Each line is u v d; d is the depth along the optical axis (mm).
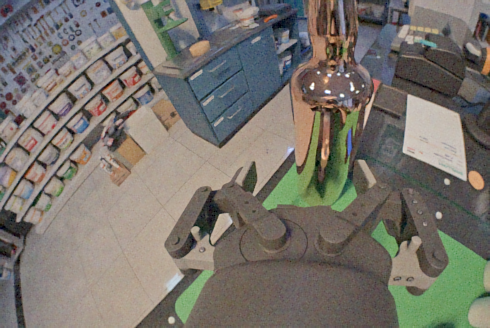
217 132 1665
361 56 2227
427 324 131
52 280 1490
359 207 82
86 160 2290
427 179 248
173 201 1665
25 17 1592
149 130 2029
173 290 272
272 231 78
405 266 59
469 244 163
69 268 1534
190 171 1811
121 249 1516
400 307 161
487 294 103
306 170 212
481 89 291
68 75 1698
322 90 123
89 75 1898
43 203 1935
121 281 1330
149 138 2075
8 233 1773
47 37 2155
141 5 1050
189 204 119
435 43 267
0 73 1709
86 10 2444
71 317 1185
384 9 2264
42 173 1860
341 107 123
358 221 75
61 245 1763
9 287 1590
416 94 356
